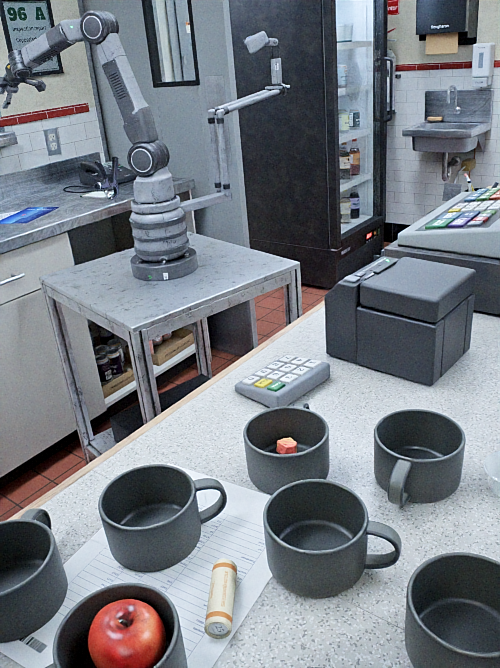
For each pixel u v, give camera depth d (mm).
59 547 653
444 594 539
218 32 2253
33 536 612
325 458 701
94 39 1531
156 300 1603
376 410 845
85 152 2786
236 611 559
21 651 535
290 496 627
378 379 921
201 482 643
